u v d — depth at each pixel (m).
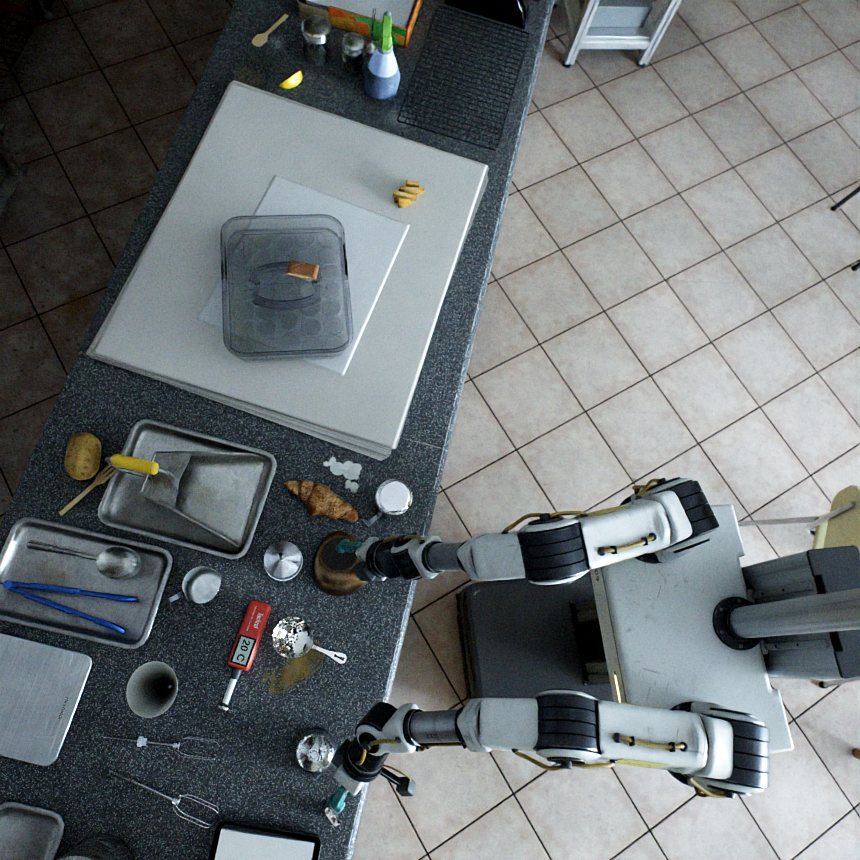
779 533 2.591
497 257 2.826
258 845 1.289
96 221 2.673
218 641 1.433
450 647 2.331
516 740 1.004
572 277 2.837
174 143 1.794
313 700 1.419
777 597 1.212
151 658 1.409
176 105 2.879
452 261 1.758
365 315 1.683
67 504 1.484
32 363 2.471
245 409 1.586
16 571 1.429
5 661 1.361
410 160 1.839
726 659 1.236
